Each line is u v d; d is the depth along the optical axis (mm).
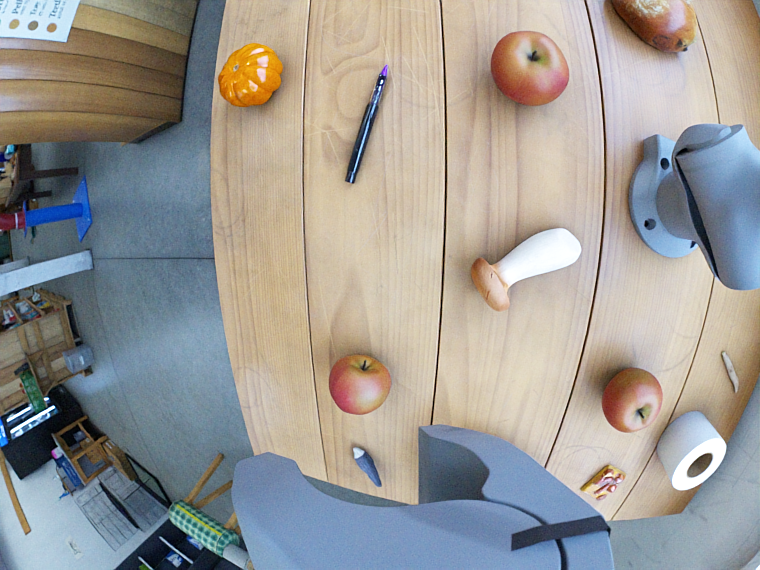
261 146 330
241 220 368
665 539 293
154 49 944
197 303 1583
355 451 399
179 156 1357
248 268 385
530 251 245
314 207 331
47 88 517
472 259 295
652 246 221
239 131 334
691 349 233
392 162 292
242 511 66
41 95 505
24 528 1468
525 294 287
